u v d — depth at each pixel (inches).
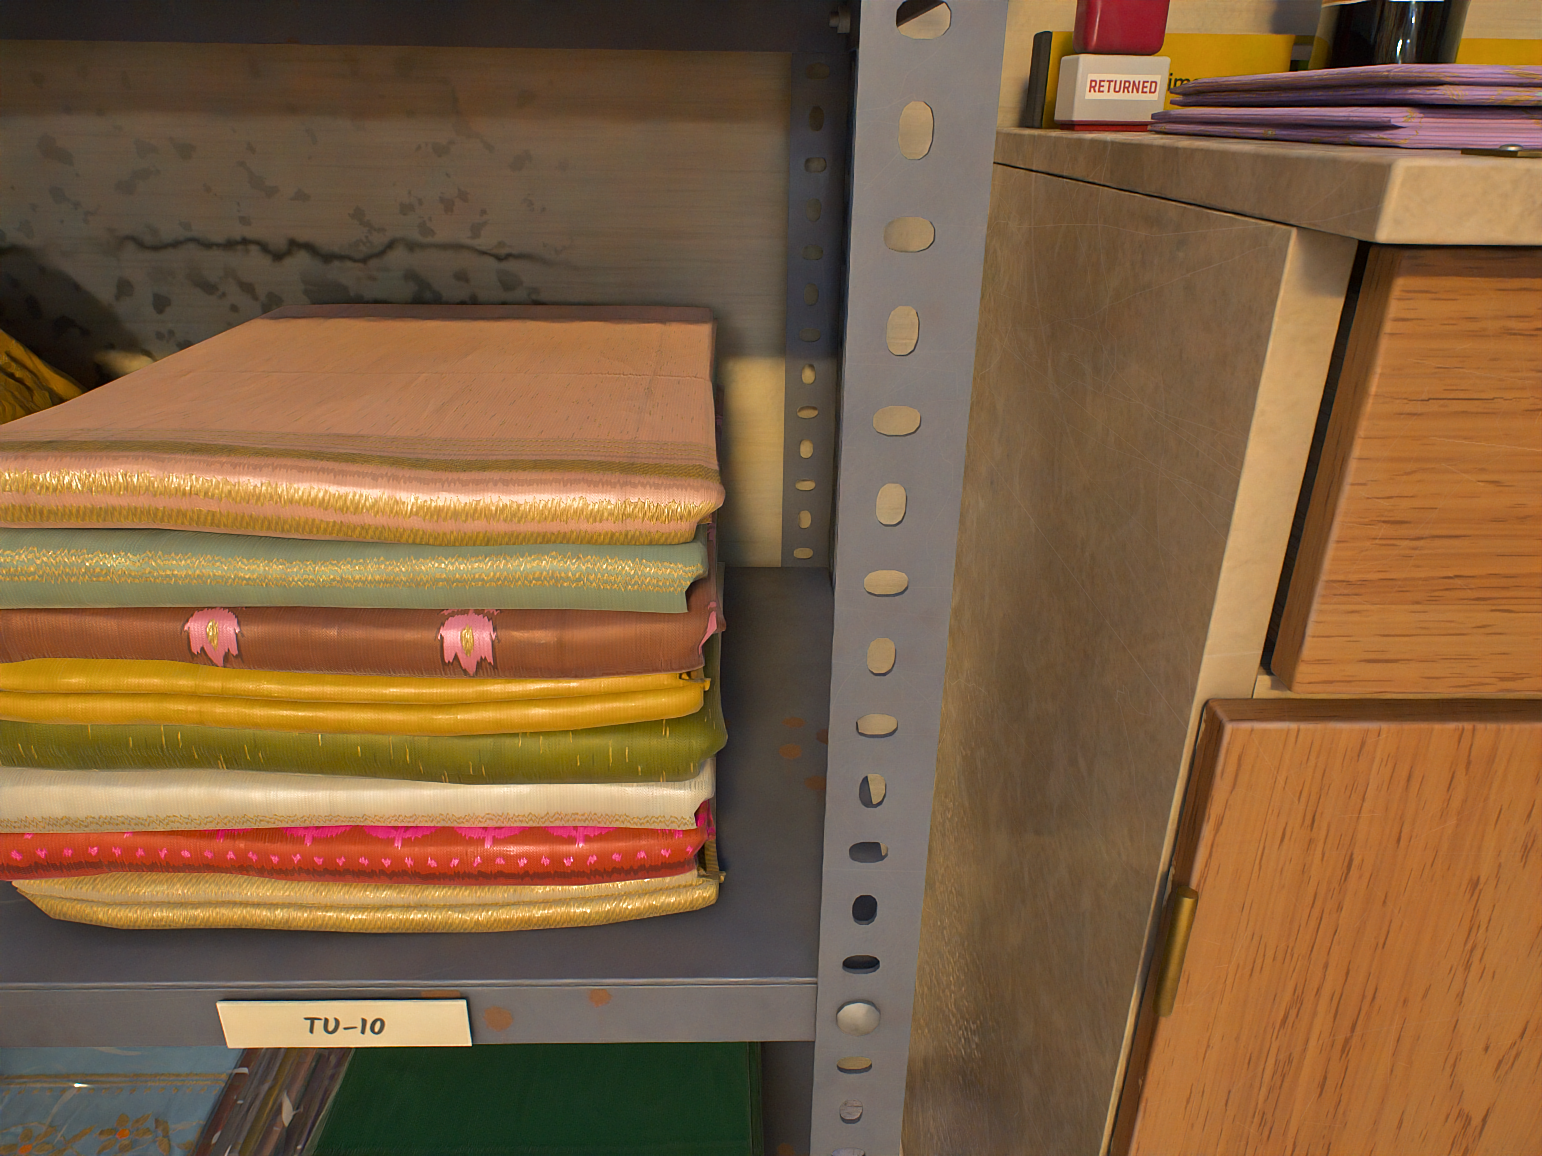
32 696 13.90
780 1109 30.52
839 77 24.11
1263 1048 14.16
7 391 21.41
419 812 15.16
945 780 28.01
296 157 24.98
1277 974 13.62
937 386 11.61
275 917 15.53
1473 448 10.80
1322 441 11.78
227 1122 22.27
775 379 27.44
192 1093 22.62
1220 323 12.06
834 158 24.82
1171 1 24.05
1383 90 12.02
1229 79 15.94
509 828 15.45
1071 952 17.37
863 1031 15.38
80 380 27.03
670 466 14.07
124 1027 15.36
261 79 24.28
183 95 24.38
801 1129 29.93
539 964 15.45
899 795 13.85
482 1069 25.18
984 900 23.53
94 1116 22.01
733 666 23.81
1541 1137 15.01
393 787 15.12
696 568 13.64
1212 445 12.25
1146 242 14.26
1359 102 12.75
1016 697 20.87
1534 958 13.60
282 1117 25.30
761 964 15.51
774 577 28.37
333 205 25.44
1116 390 15.38
